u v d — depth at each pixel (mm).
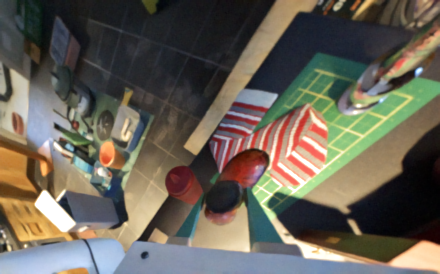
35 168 2806
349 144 217
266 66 252
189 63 1003
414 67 153
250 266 58
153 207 1413
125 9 1183
